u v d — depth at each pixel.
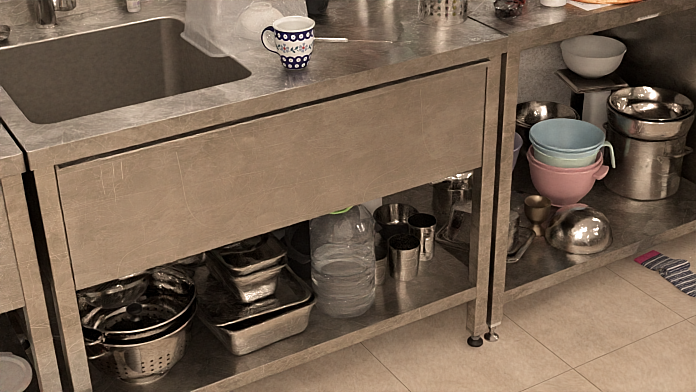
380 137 2.362
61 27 2.525
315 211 2.353
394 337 2.894
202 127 2.092
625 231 3.073
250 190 2.236
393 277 2.777
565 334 2.892
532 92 3.592
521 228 3.046
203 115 2.082
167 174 2.112
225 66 2.376
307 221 2.904
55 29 2.513
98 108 2.588
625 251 3.010
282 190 2.280
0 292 2.028
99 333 2.263
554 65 3.593
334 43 2.395
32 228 2.150
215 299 2.529
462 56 2.370
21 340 2.870
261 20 2.421
